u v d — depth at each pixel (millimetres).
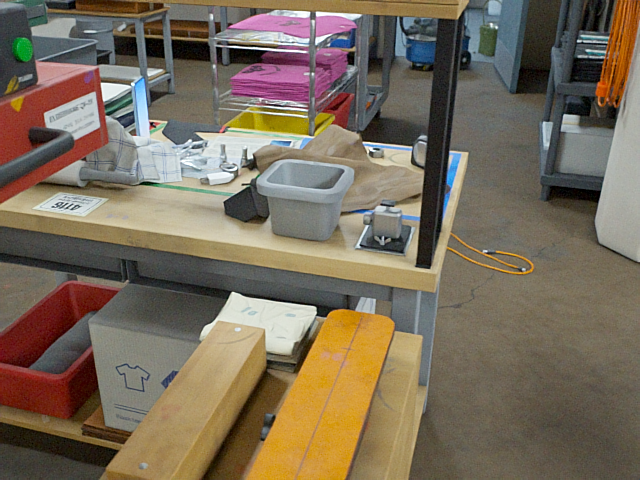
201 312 1491
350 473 751
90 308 1967
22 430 1777
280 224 1152
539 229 2914
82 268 1401
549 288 2467
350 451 754
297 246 1132
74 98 787
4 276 2497
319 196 1085
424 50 5491
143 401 1516
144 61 4425
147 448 744
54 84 750
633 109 2518
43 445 1729
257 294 1300
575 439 1772
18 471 1650
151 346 1436
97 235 1217
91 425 1594
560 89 2951
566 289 2462
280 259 1128
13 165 623
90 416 1622
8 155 694
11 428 1783
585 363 2066
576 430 1802
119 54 6082
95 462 1679
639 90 2479
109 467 719
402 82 5266
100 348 1482
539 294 2428
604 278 2538
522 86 5198
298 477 719
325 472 726
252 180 1339
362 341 943
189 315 1479
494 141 3986
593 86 2908
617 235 2698
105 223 1203
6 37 682
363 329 969
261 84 2853
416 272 1066
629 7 2441
